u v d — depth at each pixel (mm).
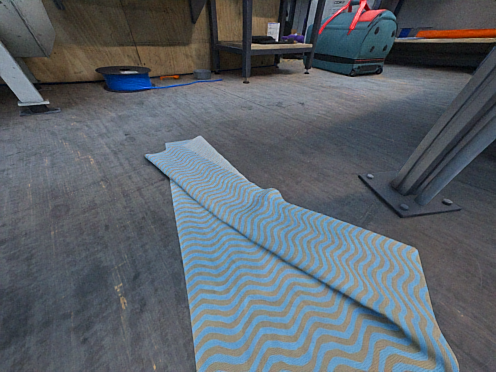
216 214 358
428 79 1508
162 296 254
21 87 655
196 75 1239
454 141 332
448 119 331
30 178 429
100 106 792
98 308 243
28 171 447
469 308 263
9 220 343
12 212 356
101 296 253
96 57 1019
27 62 901
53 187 409
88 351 215
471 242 343
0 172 441
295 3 2902
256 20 1481
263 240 311
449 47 2047
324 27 1693
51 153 508
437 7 2014
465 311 260
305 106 904
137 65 1140
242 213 363
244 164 502
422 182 400
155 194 403
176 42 1209
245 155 537
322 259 288
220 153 541
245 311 243
